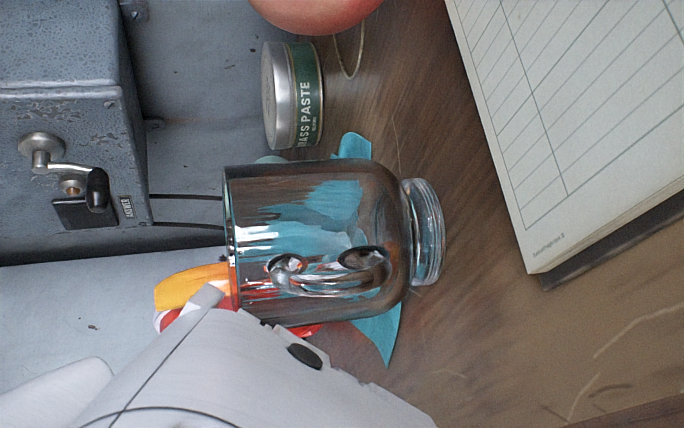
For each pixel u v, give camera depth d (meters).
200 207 0.871
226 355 0.067
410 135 0.302
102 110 0.455
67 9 0.475
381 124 0.346
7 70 0.438
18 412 0.096
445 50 0.253
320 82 0.482
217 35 0.569
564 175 0.162
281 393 0.065
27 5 0.469
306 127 0.493
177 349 0.068
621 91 0.138
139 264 0.901
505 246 0.217
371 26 0.348
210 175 0.796
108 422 0.052
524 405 0.214
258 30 0.574
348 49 0.401
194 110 0.665
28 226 0.591
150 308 0.873
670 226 0.140
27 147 0.464
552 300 0.191
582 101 0.152
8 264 0.920
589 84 0.149
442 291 0.278
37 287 0.857
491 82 0.197
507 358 0.223
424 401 0.315
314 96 0.481
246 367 0.067
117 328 0.851
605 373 0.168
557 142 0.164
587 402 0.177
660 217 0.139
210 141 0.725
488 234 0.229
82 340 0.835
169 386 0.057
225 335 0.075
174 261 0.914
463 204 0.248
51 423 0.100
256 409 0.058
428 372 0.305
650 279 0.148
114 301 0.868
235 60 0.605
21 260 0.916
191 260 0.920
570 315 0.182
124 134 0.486
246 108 0.680
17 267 0.866
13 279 0.856
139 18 0.525
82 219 0.584
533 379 0.206
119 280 0.884
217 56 0.595
